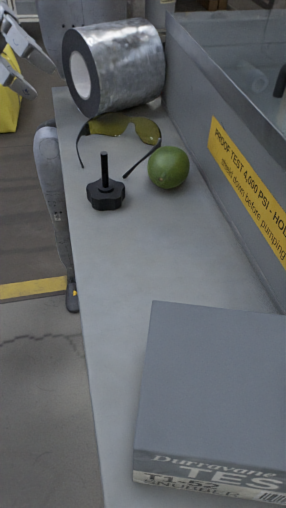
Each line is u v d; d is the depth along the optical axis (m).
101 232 0.500
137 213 0.529
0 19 0.566
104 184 0.520
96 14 0.779
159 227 0.510
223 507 0.290
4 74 0.597
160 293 0.432
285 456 0.233
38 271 1.578
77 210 0.530
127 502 0.290
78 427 1.149
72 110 0.740
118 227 0.508
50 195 1.072
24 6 3.317
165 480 0.282
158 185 0.551
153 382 0.264
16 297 1.481
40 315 1.426
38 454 1.093
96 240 0.489
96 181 0.542
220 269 0.461
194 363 0.275
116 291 0.432
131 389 0.352
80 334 1.375
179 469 0.254
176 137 0.679
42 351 1.322
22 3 3.298
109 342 0.386
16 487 1.034
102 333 0.393
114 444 0.319
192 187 0.576
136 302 0.422
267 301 0.429
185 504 0.290
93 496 1.025
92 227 0.506
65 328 1.390
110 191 0.524
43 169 1.018
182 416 0.248
